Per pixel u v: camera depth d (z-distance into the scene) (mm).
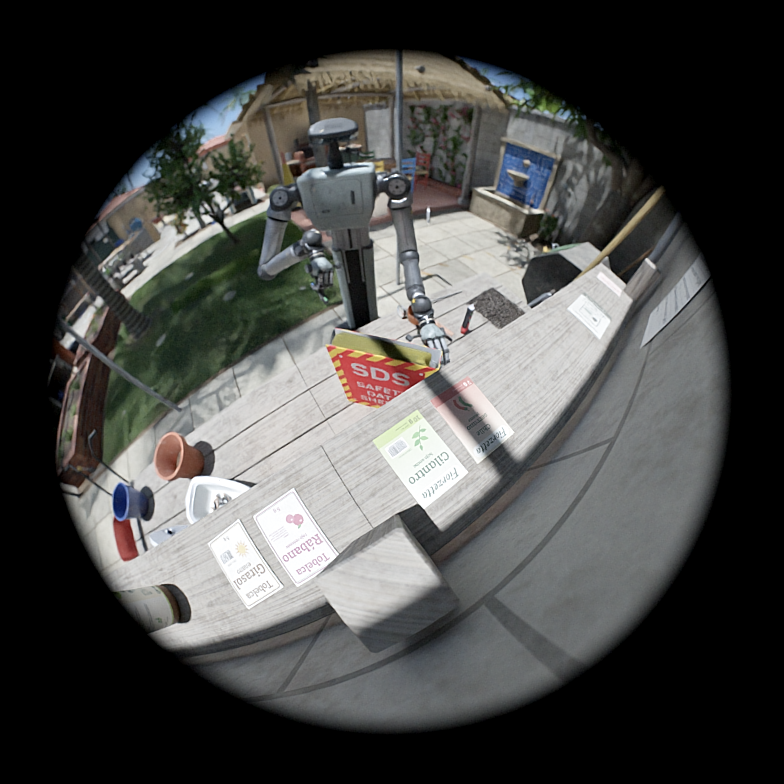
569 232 2652
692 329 115
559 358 361
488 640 76
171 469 574
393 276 2391
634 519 73
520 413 315
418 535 247
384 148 4440
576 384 336
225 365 1897
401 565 118
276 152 2748
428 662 80
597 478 144
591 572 70
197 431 726
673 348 145
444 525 251
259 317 2163
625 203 1159
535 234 3191
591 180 1725
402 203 736
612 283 508
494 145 2512
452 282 2349
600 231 1667
